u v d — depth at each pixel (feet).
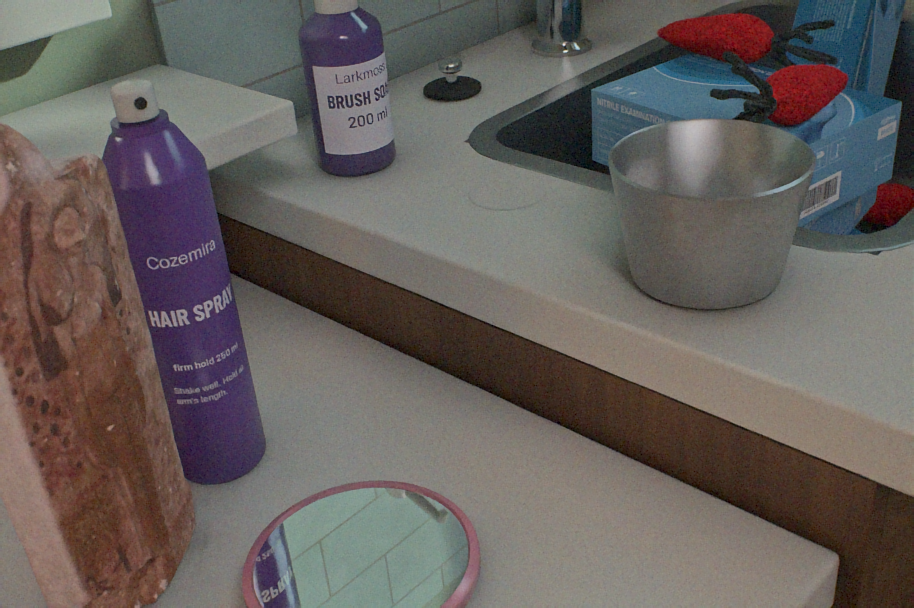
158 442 1.671
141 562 1.628
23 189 1.311
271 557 1.689
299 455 1.963
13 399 1.334
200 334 1.752
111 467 1.516
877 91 2.974
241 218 2.484
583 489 1.823
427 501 1.777
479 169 2.379
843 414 1.549
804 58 2.505
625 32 3.175
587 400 1.922
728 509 1.754
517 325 1.966
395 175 2.385
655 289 1.808
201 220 1.683
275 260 2.460
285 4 2.613
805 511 1.679
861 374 1.607
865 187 2.368
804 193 1.714
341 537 1.717
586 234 2.069
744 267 1.726
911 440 1.489
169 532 1.697
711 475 1.787
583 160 2.861
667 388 1.771
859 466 1.569
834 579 1.662
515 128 2.624
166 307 1.714
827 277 1.860
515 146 2.639
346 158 2.369
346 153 2.361
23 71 2.203
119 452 1.522
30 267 1.321
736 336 1.721
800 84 2.191
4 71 2.174
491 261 2.003
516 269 1.969
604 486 1.826
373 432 2.006
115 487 1.547
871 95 2.378
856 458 1.567
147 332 1.644
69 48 2.263
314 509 1.780
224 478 1.898
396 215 2.206
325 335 2.320
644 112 2.434
